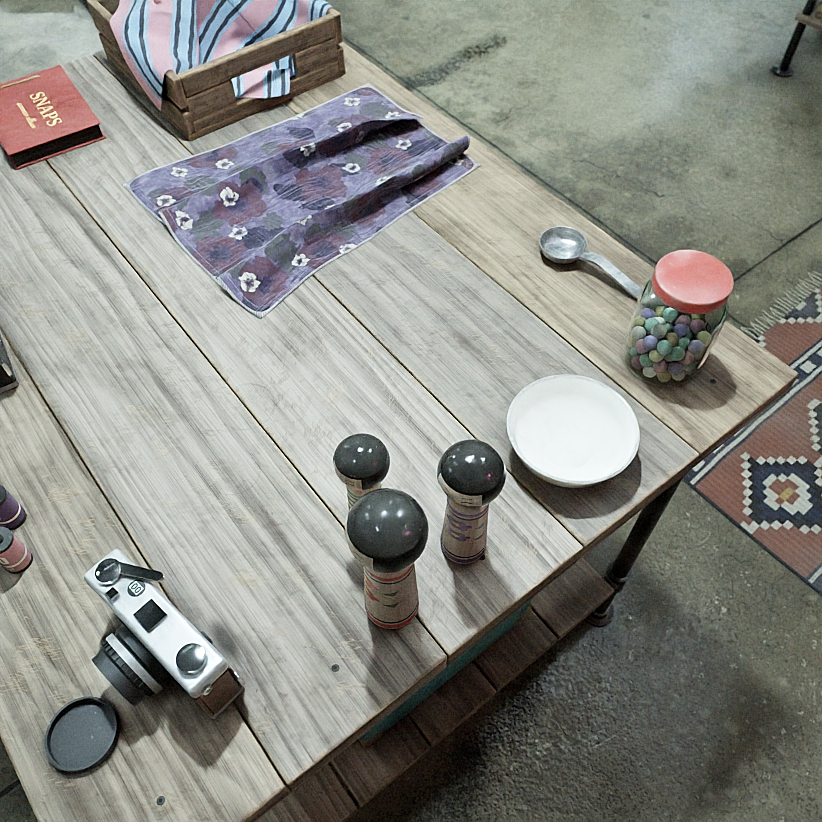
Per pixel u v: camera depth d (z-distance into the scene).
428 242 0.911
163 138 1.034
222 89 1.006
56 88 1.063
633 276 0.875
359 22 2.575
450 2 2.645
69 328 0.838
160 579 0.581
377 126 1.018
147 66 0.984
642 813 1.201
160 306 0.856
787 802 1.207
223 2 1.066
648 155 2.148
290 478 0.726
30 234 0.926
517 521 0.697
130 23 1.008
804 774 1.230
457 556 0.661
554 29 2.536
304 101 1.079
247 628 0.643
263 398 0.781
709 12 2.588
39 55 2.479
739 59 2.421
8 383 0.782
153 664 0.570
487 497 0.564
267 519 0.701
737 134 2.199
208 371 0.802
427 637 0.637
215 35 1.088
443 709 1.108
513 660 1.148
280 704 0.607
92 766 0.577
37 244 0.916
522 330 0.829
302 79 1.075
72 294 0.868
